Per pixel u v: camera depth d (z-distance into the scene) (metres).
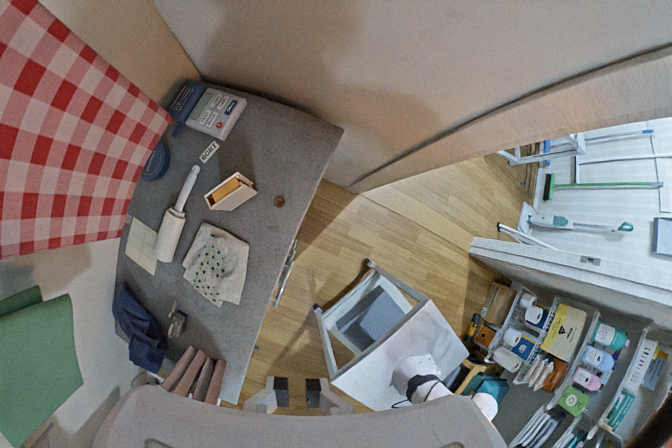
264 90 0.477
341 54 0.275
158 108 0.216
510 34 0.108
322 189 1.328
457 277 1.544
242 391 1.348
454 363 0.756
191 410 0.071
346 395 1.489
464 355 0.761
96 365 0.279
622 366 0.337
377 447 0.070
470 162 1.487
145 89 0.272
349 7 0.168
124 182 0.222
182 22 0.198
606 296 0.490
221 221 0.449
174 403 0.070
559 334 0.791
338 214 1.357
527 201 1.645
